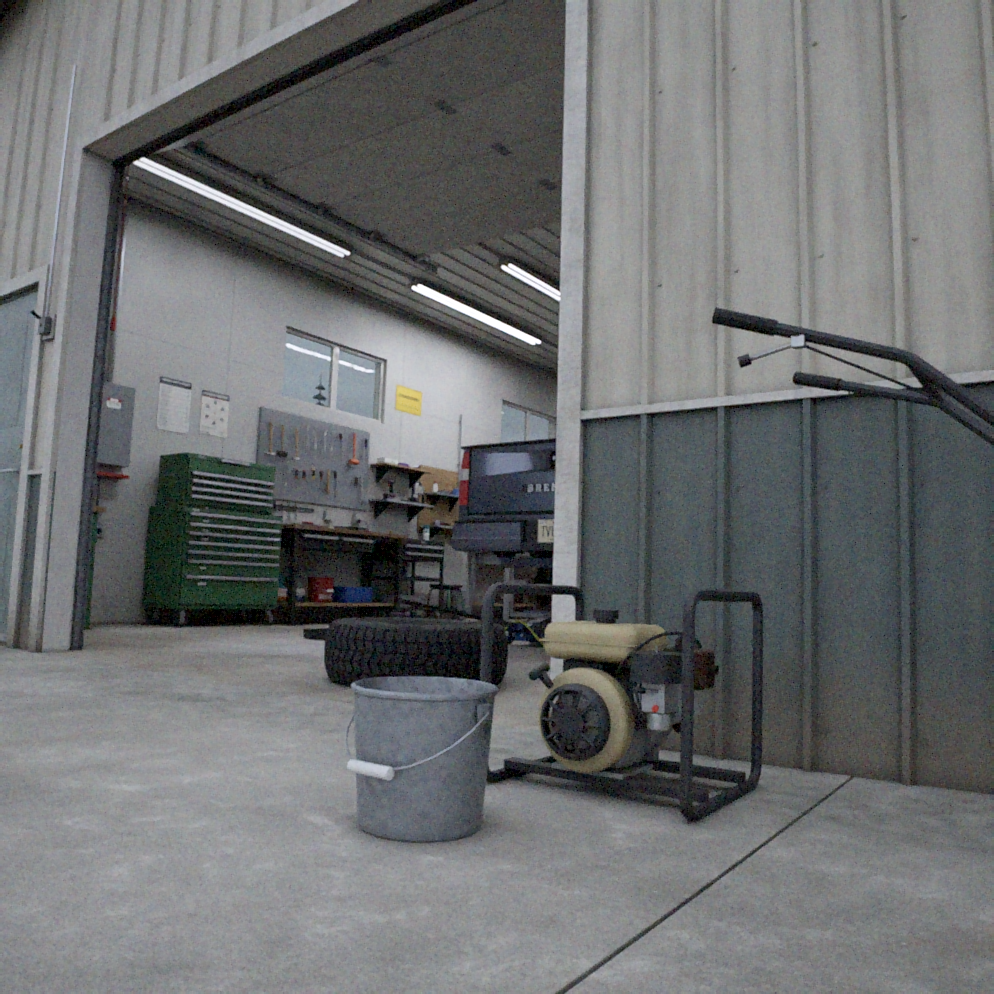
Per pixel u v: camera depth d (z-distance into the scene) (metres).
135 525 7.034
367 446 9.325
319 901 1.130
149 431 7.170
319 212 6.076
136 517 7.045
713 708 2.230
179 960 0.931
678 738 2.277
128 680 3.353
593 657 1.792
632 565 2.411
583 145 2.627
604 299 2.555
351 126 4.942
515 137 5.014
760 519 2.210
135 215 7.109
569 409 2.557
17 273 4.911
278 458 8.294
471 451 6.068
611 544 2.456
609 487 2.479
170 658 4.292
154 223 7.258
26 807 1.503
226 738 2.248
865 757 2.000
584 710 1.722
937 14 2.068
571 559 2.500
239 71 3.834
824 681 2.074
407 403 9.924
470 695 1.442
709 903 1.166
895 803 1.752
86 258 4.571
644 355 2.436
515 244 7.880
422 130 4.967
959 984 0.920
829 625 2.081
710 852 1.400
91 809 1.514
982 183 1.974
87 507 4.613
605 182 2.595
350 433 9.117
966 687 1.891
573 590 2.157
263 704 2.877
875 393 1.897
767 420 2.226
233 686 3.312
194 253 7.588
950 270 1.999
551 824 1.545
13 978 0.863
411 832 1.408
